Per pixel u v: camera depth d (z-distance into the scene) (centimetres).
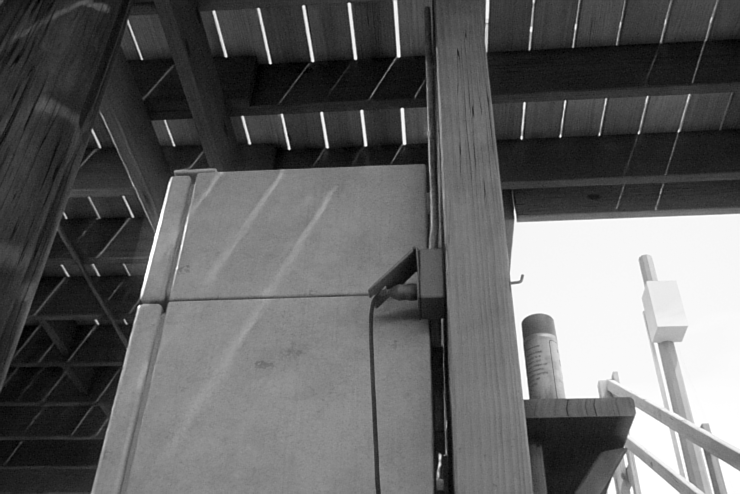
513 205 332.0
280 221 176.3
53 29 160.3
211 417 147.0
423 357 151.9
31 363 396.4
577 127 298.2
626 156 292.9
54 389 432.8
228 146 261.8
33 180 140.9
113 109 235.3
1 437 463.7
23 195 137.8
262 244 172.5
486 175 163.9
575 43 269.4
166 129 301.7
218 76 266.4
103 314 360.6
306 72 271.6
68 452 498.7
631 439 566.0
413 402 146.0
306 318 159.4
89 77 164.6
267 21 262.9
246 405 148.0
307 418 145.5
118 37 181.9
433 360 221.4
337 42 269.1
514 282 177.2
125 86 245.2
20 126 142.7
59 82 155.5
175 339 158.4
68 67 158.8
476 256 150.9
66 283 373.3
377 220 174.5
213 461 141.4
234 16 261.4
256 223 176.4
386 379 149.4
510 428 128.4
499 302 143.9
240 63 270.0
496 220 156.1
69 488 527.3
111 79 234.6
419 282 150.2
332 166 300.2
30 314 363.3
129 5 189.9
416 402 146.0
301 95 264.1
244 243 173.0
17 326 134.1
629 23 262.8
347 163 300.6
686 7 258.0
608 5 257.5
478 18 197.9
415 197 178.0
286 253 170.4
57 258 329.2
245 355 154.9
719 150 291.5
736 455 364.9
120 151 247.9
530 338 150.0
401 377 149.5
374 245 170.1
